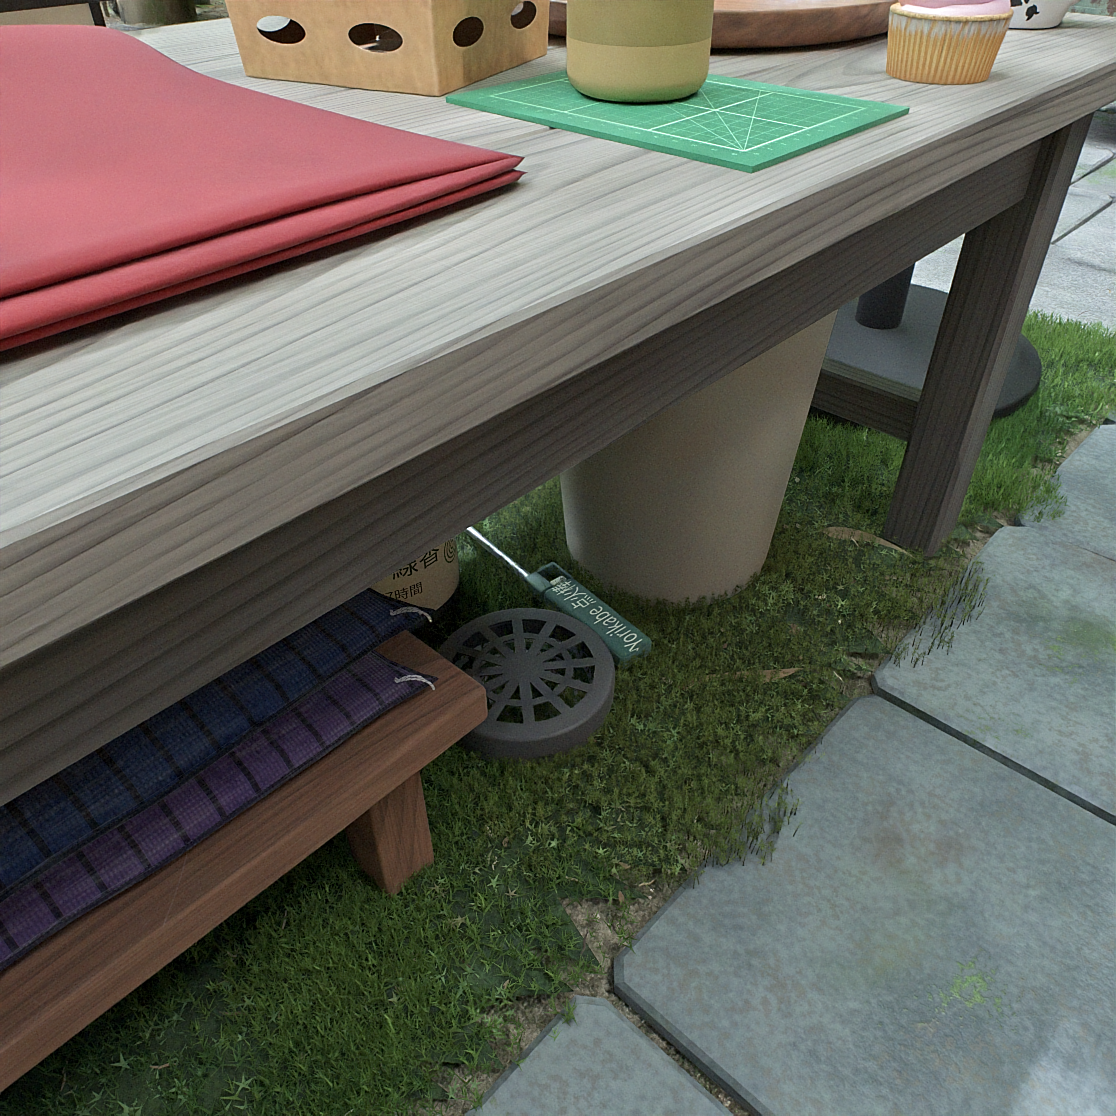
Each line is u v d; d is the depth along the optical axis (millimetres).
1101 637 750
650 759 639
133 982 378
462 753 647
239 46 484
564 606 756
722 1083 491
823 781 637
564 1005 507
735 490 693
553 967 529
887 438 986
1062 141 603
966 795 627
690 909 562
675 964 534
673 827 590
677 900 566
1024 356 1073
